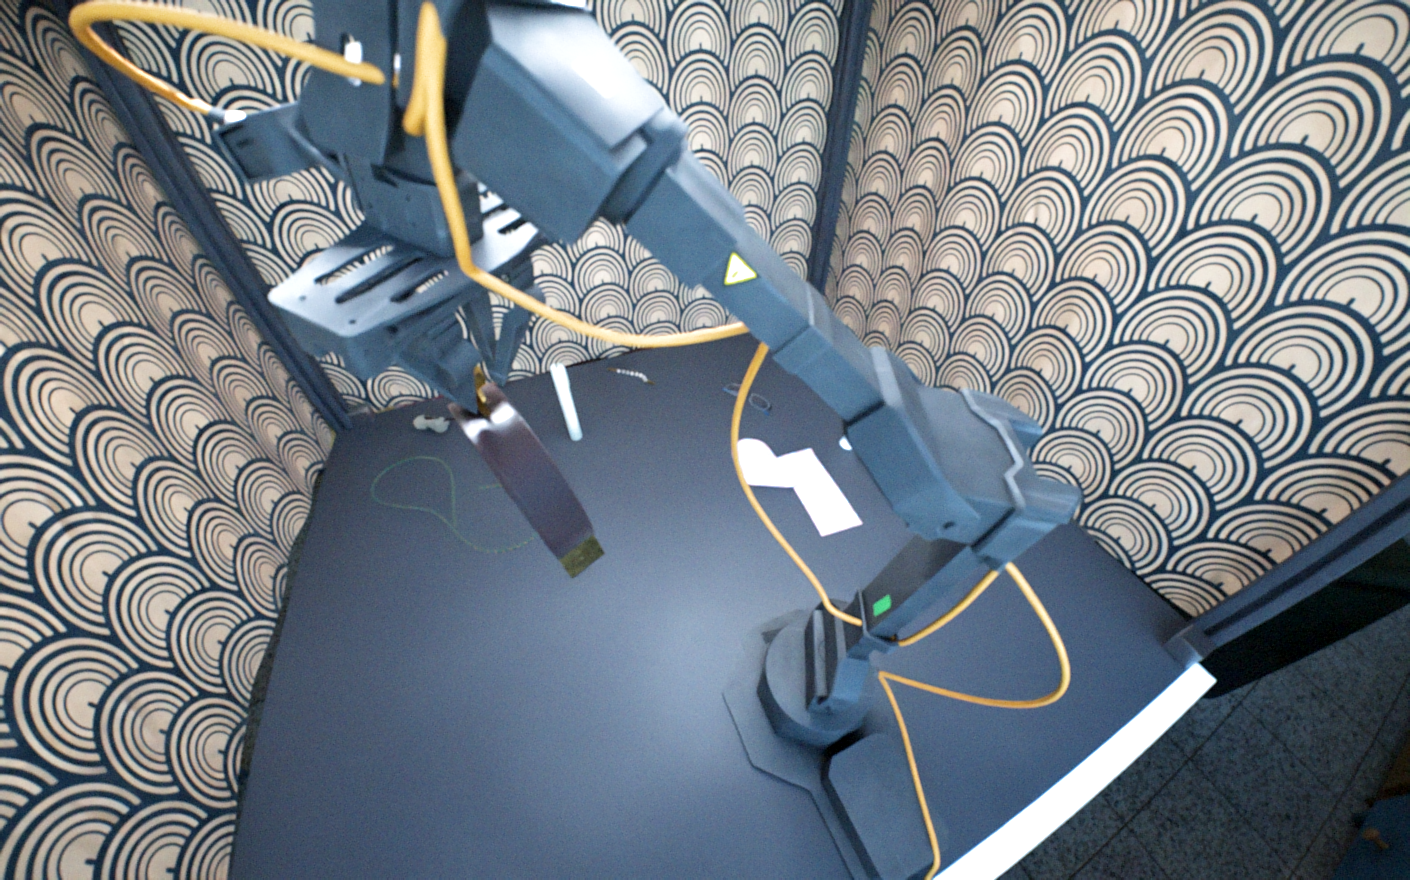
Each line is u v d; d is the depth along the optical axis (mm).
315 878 394
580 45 129
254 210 657
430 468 825
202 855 372
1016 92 615
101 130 467
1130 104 499
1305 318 408
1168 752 1038
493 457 278
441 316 195
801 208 1055
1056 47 551
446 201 135
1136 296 556
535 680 548
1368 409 378
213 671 480
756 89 853
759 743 489
